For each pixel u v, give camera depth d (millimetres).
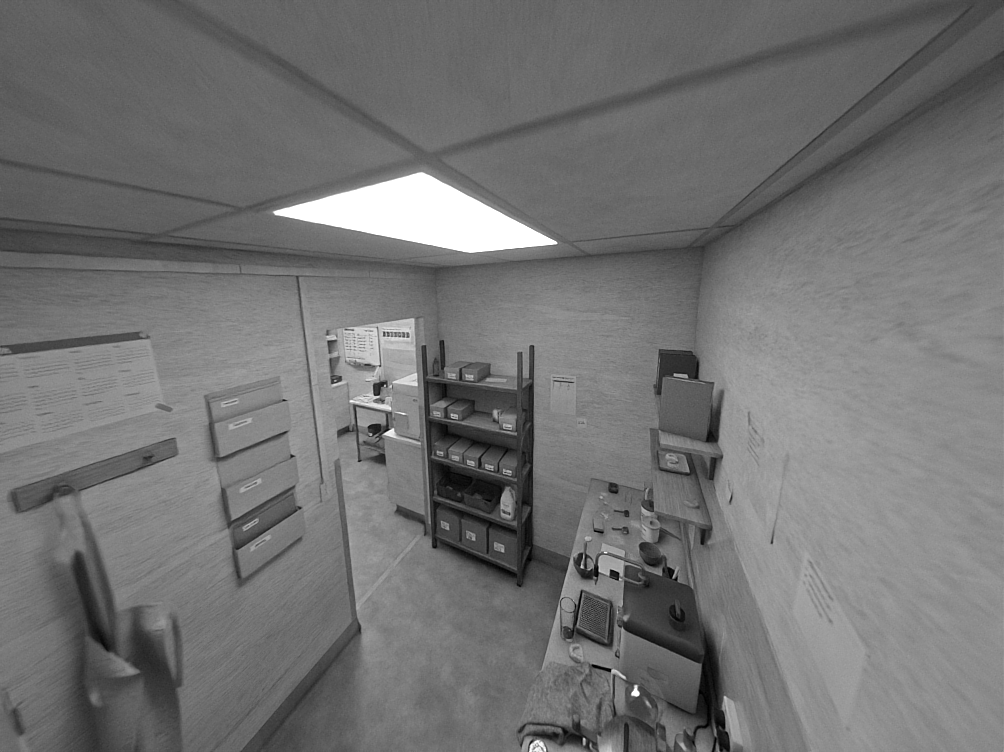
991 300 340
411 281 2653
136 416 1229
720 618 1141
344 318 2071
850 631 510
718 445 1327
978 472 341
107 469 1159
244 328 1548
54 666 1087
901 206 468
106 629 1171
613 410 2388
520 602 2546
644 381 2250
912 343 433
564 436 2613
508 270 2605
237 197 727
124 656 1202
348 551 2220
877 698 451
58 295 1046
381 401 4490
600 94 380
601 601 1523
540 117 427
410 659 2174
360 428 5732
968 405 356
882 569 457
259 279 1595
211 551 1481
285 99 372
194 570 1427
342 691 2010
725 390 1297
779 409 811
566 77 348
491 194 755
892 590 438
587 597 1545
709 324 1669
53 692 1088
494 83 354
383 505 3767
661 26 283
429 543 3175
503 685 2015
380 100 378
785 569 727
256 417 1574
